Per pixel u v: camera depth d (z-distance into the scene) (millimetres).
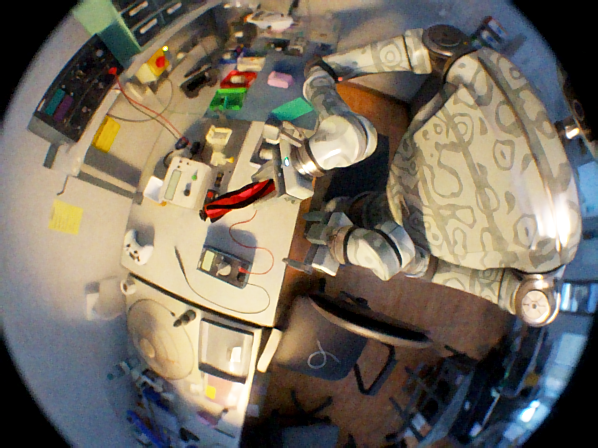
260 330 580
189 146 612
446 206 268
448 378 747
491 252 195
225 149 600
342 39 1017
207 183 582
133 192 598
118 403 340
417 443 985
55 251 225
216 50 723
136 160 564
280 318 695
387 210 610
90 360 290
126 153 495
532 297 96
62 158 167
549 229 74
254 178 363
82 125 157
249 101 641
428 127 256
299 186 264
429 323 1288
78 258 333
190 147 612
